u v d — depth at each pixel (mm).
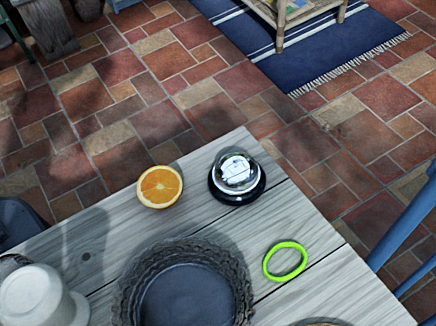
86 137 1764
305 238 620
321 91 1796
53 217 1552
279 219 641
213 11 2174
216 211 659
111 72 1981
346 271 586
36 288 433
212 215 655
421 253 1354
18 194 1624
